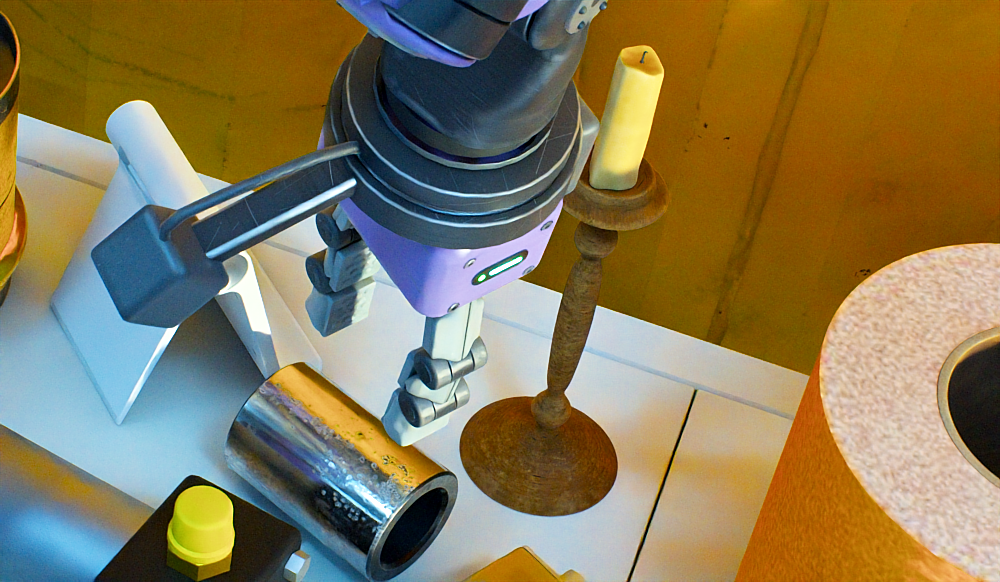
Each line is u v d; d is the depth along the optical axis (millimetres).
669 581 861
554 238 1107
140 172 852
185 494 743
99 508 772
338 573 839
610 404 921
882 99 973
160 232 612
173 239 617
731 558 874
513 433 883
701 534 880
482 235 639
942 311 759
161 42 1064
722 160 1016
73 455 856
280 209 633
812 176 1007
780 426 927
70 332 894
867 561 706
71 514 768
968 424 787
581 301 832
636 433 912
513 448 879
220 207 963
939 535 689
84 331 887
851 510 706
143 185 863
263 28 1049
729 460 910
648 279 1070
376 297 941
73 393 878
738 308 1066
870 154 994
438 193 627
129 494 848
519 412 892
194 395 888
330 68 1073
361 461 816
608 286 1093
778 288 1052
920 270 772
